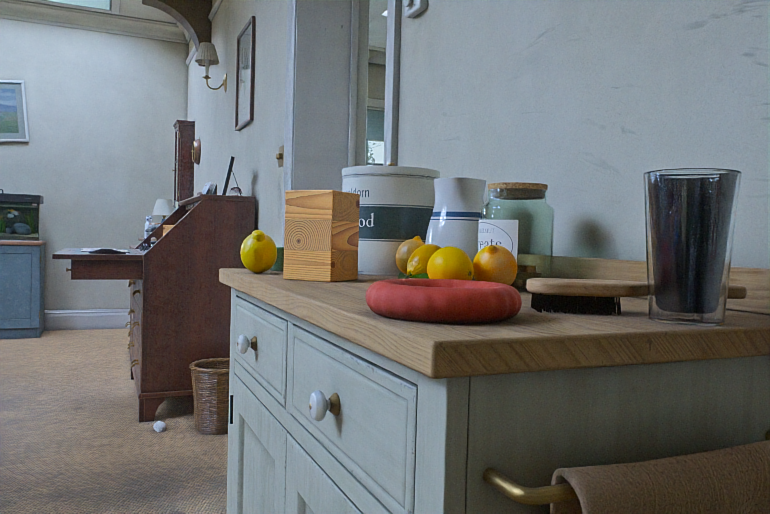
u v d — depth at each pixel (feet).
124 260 9.637
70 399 10.899
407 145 5.304
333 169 8.703
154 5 15.123
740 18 2.537
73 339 16.766
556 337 1.670
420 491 1.733
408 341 1.647
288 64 8.582
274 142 9.448
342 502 2.275
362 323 1.939
